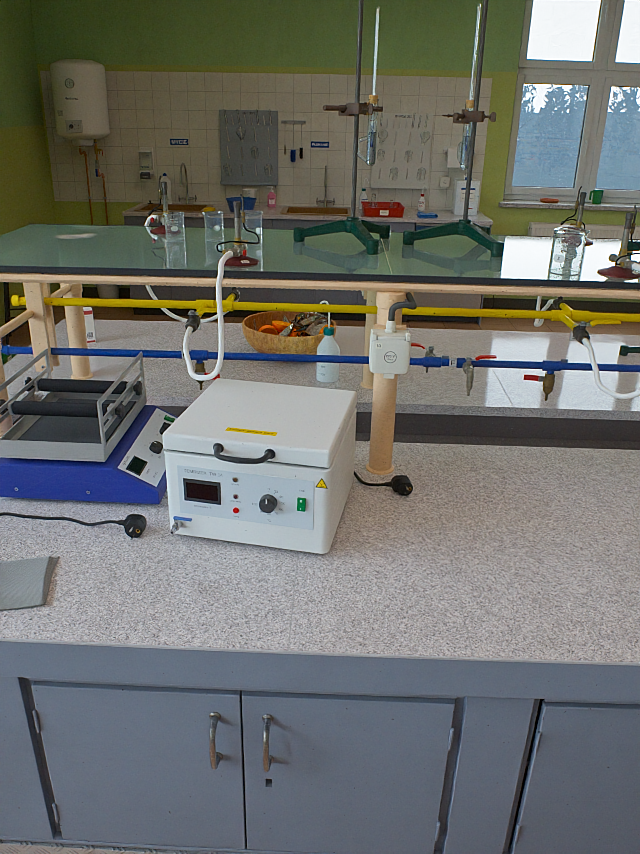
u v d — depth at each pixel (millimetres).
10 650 1168
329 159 6134
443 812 1355
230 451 1330
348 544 1435
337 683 1171
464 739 1248
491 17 5648
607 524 1521
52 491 1537
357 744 1262
